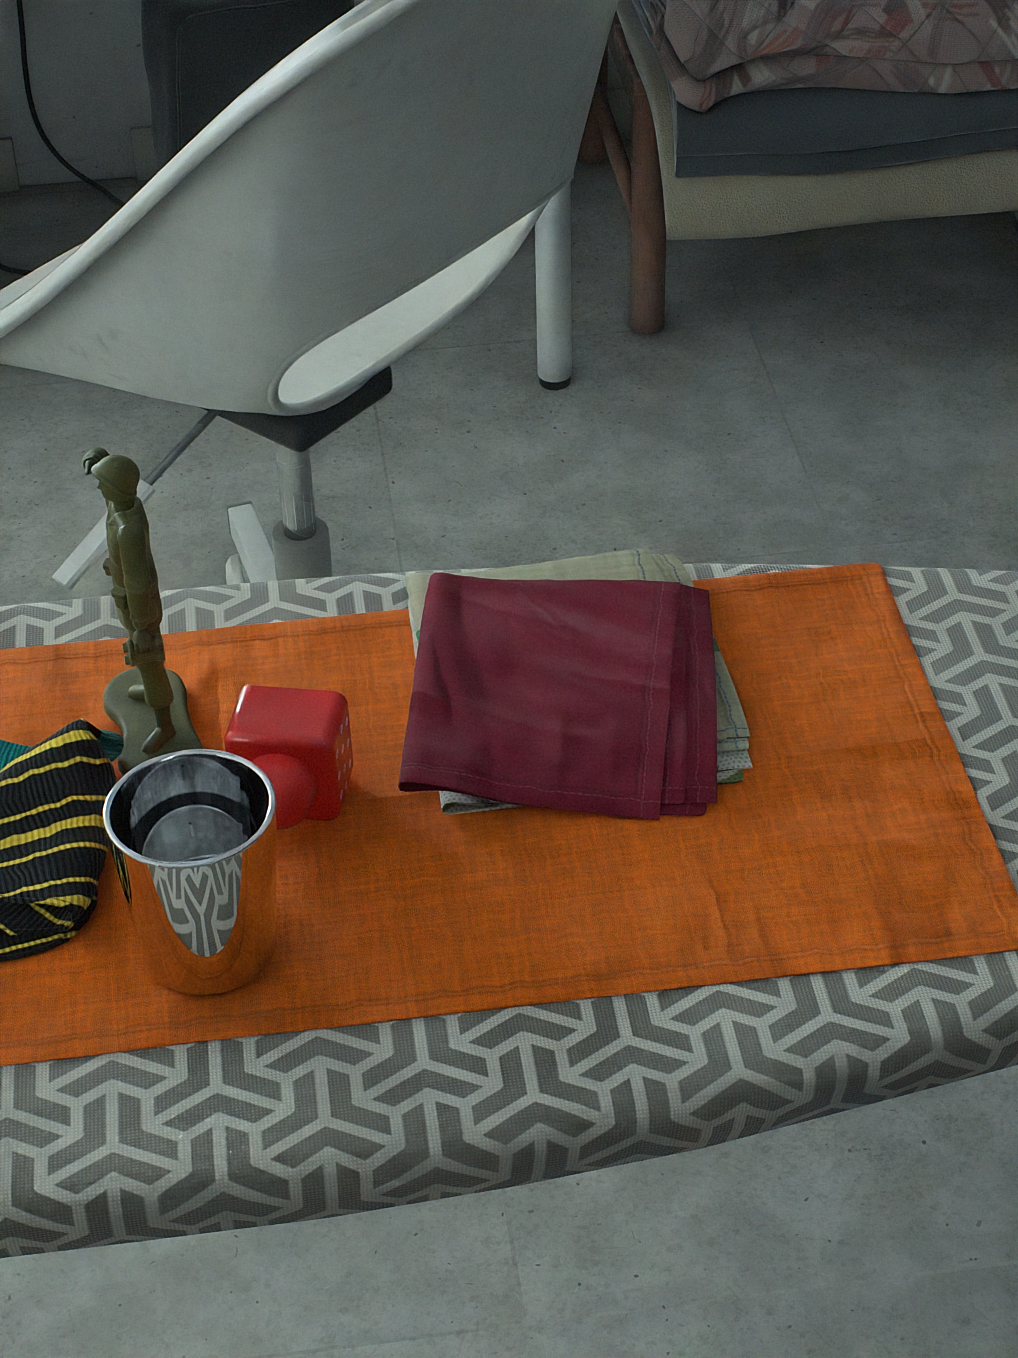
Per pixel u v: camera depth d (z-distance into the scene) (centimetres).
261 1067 96.1
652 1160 199.8
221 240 170.4
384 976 99.5
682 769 107.3
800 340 292.4
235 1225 93.6
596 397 284.1
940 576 118.7
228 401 184.9
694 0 262.1
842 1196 196.7
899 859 104.0
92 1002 98.8
